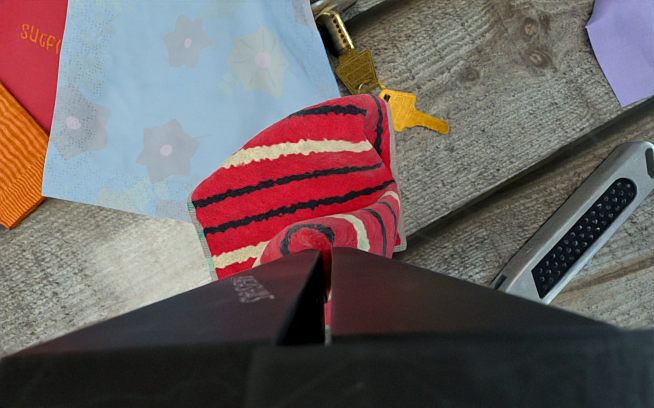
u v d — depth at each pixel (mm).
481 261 213
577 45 215
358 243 128
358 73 207
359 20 216
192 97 210
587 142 214
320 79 186
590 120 215
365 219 138
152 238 214
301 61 192
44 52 210
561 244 197
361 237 129
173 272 214
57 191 210
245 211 207
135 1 206
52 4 204
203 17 211
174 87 213
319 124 176
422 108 215
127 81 213
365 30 216
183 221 213
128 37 210
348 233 121
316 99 199
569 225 197
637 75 206
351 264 60
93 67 207
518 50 215
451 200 214
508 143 215
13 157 210
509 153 214
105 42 207
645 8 194
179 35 215
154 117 214
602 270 213
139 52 212
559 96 215
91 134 211
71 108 206
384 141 207
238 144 210
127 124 214
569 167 214
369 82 215
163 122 213
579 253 197
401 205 212
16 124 208
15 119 208
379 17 216
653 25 196
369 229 137
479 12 216
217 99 209
